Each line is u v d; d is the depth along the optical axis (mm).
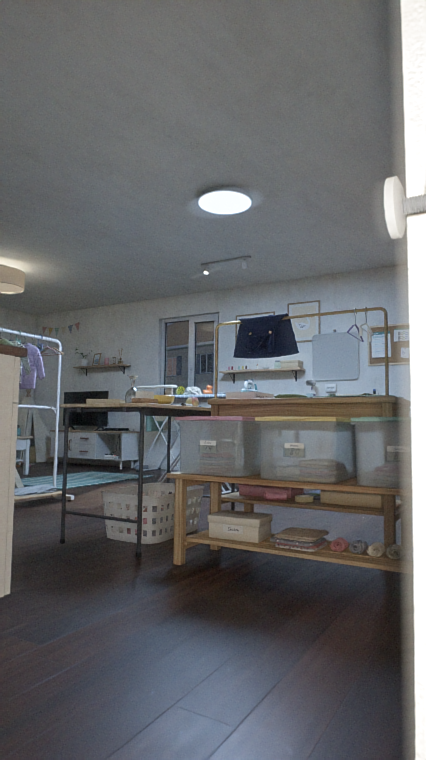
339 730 1025
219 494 2555
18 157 3496
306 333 6186
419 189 301
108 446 7425
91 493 4514
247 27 2321
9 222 4640
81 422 7635
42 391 8426
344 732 1018
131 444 7166
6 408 1326
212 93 2795
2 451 1311
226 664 1308
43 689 1168
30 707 1091
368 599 1819
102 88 2763
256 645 1425
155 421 6597
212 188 3896
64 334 8277
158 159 3506
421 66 306
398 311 5674
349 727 1035
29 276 6349
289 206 4230
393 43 2402
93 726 1027
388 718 1069
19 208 4334
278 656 1358
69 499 4023
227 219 4517
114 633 1493
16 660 1309
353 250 5259
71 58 2534
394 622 1604
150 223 4629
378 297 5797
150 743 975
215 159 3496
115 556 2370
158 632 1505
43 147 3366
